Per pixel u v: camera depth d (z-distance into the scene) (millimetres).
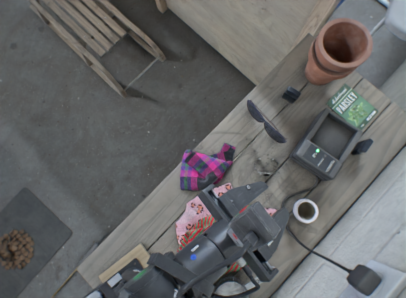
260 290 650
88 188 1509
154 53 1533
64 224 1478
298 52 746
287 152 702
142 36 1370
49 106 1596
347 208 674
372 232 525
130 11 1679
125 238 681
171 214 687
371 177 684
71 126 1572
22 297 1428
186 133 1541
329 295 483
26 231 1478
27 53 1657
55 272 1442
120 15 1411
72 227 1478
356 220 610
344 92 720
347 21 593
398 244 442
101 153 1539
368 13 1620
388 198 573
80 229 1474
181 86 1588
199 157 693
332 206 676
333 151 668
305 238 666
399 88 1185
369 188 680
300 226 671
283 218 396
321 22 782
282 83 733
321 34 590
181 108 1566
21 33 1681
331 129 677
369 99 717
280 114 719
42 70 1635
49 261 1453
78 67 1630
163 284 298
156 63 1617
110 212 1484
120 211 1483
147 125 1556
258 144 708
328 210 675
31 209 1496
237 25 1216
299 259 659
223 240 339
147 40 1372
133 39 1647
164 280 301
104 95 1595
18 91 1619
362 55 587
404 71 1357
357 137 652
